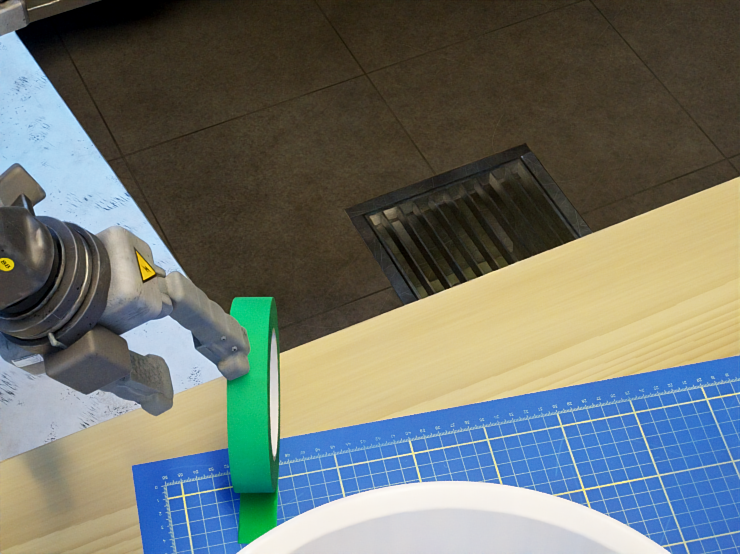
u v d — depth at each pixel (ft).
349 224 7.577
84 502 3.376
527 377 3.569
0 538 3.323
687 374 3.559
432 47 8.348
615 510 3.340
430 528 2.398
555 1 8.566
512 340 3.634
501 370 3.582
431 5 8.556
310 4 8.572
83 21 8.505
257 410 3.094
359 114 8.041
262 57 8.313
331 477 3.399
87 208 4.552
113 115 8.055
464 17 8.493
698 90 8.124
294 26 8.462
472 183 7.789
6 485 3.404
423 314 3.685
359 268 7.405
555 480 3.388
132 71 8.257
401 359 3.604
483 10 8.526
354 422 3.497
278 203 7.666
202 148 7.903
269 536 2.316
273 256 7.456
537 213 7.639
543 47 8.339
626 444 3.444
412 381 3.565
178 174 7.794
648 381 3.548
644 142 7.897
